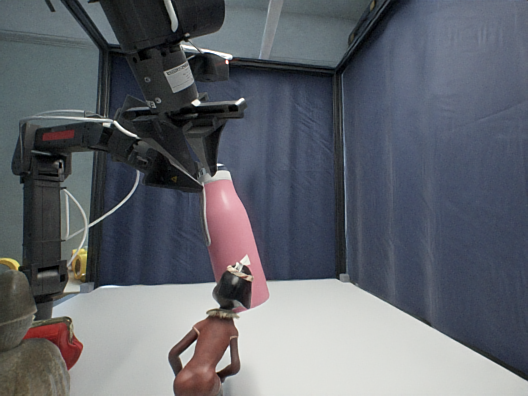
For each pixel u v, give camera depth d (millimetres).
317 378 385
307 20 1897
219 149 980
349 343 490
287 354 451
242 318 609
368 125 860
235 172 975
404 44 690
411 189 654
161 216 918
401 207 678
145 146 421
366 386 368
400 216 680
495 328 451
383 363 425
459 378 391
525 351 407
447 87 545
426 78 604
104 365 419
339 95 1034
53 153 594
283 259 982
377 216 803
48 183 577
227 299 276
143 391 357
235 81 1010
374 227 816
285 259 981
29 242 537
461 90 517
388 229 744
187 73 265
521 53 413
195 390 230
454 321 516
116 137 431
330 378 385
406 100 677
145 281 896
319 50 1890
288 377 387
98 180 860
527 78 404
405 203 667
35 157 562
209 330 266
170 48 256
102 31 1693
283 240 989
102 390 361
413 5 667
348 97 1012
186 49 346
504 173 436
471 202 492
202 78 336
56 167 593
